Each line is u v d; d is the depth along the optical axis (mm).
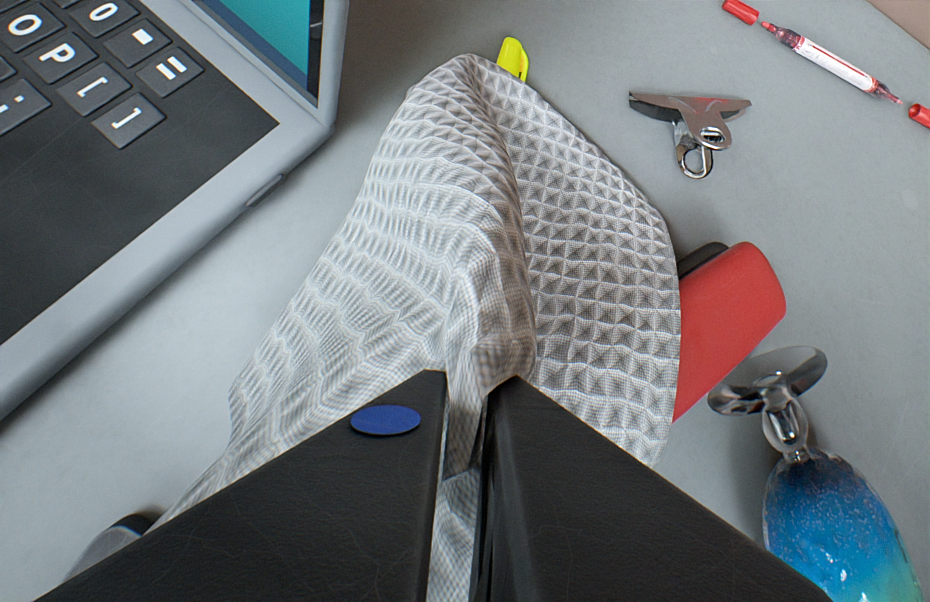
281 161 201
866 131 310
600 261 192
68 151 183
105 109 192
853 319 249
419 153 146
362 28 253
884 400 234
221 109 203
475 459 67
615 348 164
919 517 214
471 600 52
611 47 289
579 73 275
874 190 290
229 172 193
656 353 167
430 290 96
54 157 181
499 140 162
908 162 307
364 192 173
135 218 178
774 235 259
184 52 209
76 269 168
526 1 288
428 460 52
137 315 177
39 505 151
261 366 146
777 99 303
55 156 181
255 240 198
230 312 185
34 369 154
